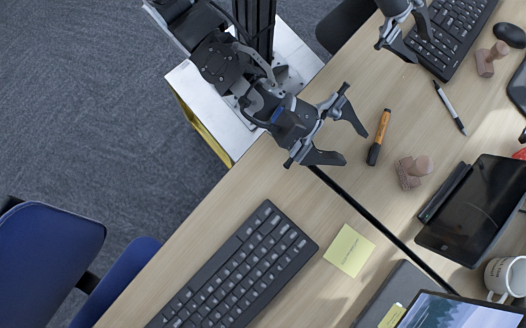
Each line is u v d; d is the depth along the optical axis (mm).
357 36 863
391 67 853
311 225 788
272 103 621
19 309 672
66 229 709
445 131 831
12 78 1600
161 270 764
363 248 782
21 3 1673
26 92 1589
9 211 558
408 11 667
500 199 673
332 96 661
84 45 1633
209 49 597
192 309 734
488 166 760
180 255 771
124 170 1541
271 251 756
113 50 1631
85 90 1596
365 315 723
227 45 591
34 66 1612
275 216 770
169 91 1603
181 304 737
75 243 756
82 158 1545
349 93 838
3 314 628
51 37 1639
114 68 1616
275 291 743
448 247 686
